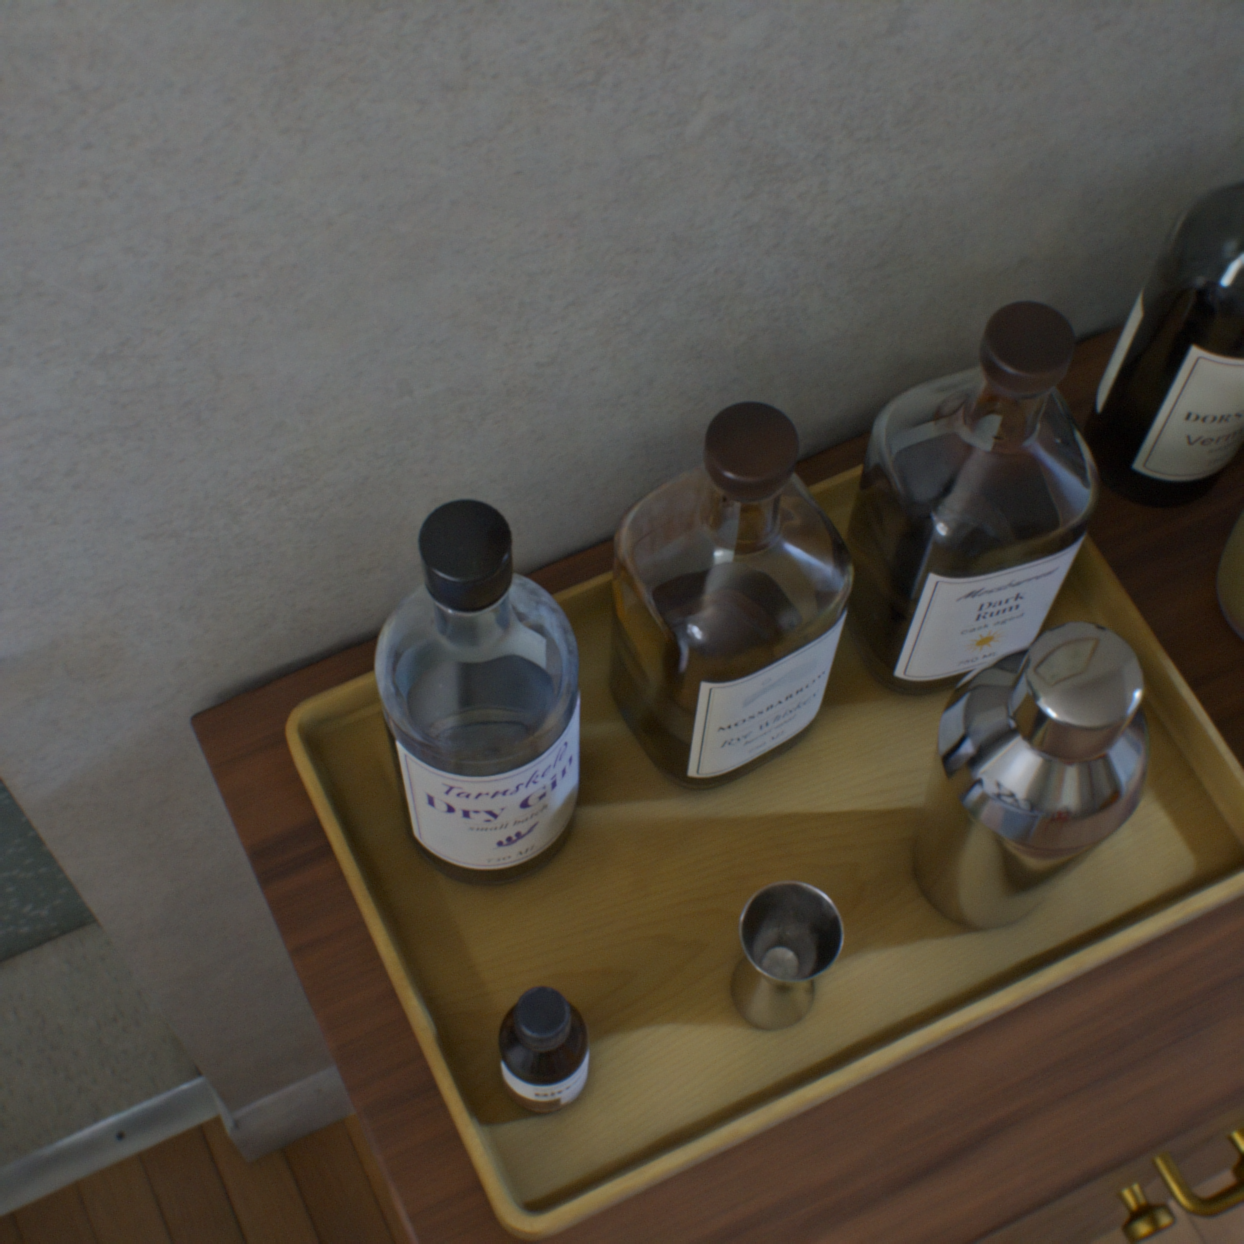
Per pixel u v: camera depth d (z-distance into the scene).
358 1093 0.919
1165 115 0.958
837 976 0.939
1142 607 1.034
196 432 0.817
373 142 0.715
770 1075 0.919
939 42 0.822
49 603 0.875
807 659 0.882
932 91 0.850
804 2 0.759
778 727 0.939
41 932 1.873
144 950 1.269
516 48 0.707
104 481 0.816
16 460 0.778
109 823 1.090
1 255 0.678
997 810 0.807
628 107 0.765
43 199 0.664
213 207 0.706
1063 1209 1.026
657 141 0.791
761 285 0.921
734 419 0.782
